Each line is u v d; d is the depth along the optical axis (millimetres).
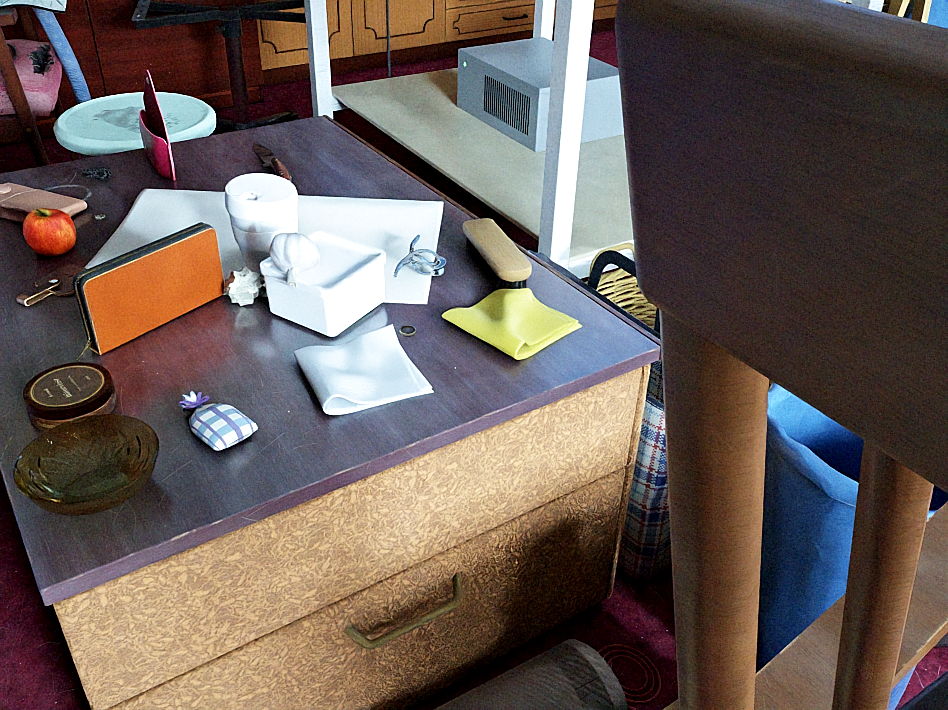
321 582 946
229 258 1239
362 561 968
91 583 773
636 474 1272
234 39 2689
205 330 1086
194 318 1108
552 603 1244
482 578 1115
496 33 3799
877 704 258
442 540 1030
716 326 205
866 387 172
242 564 868
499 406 974
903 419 168
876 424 176
